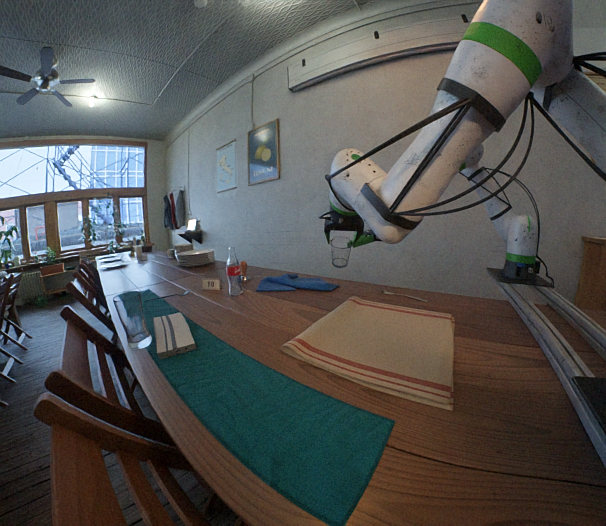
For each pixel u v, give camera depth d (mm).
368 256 1844
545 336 250
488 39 112
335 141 1826
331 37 1538
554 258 869
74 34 717
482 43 122
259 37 1674
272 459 181
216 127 2916
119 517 85
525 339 305
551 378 178
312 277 967
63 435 128
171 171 4188
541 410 139
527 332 325
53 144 2233
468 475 114
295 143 2099
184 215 3969
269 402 273
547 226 883
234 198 2862
